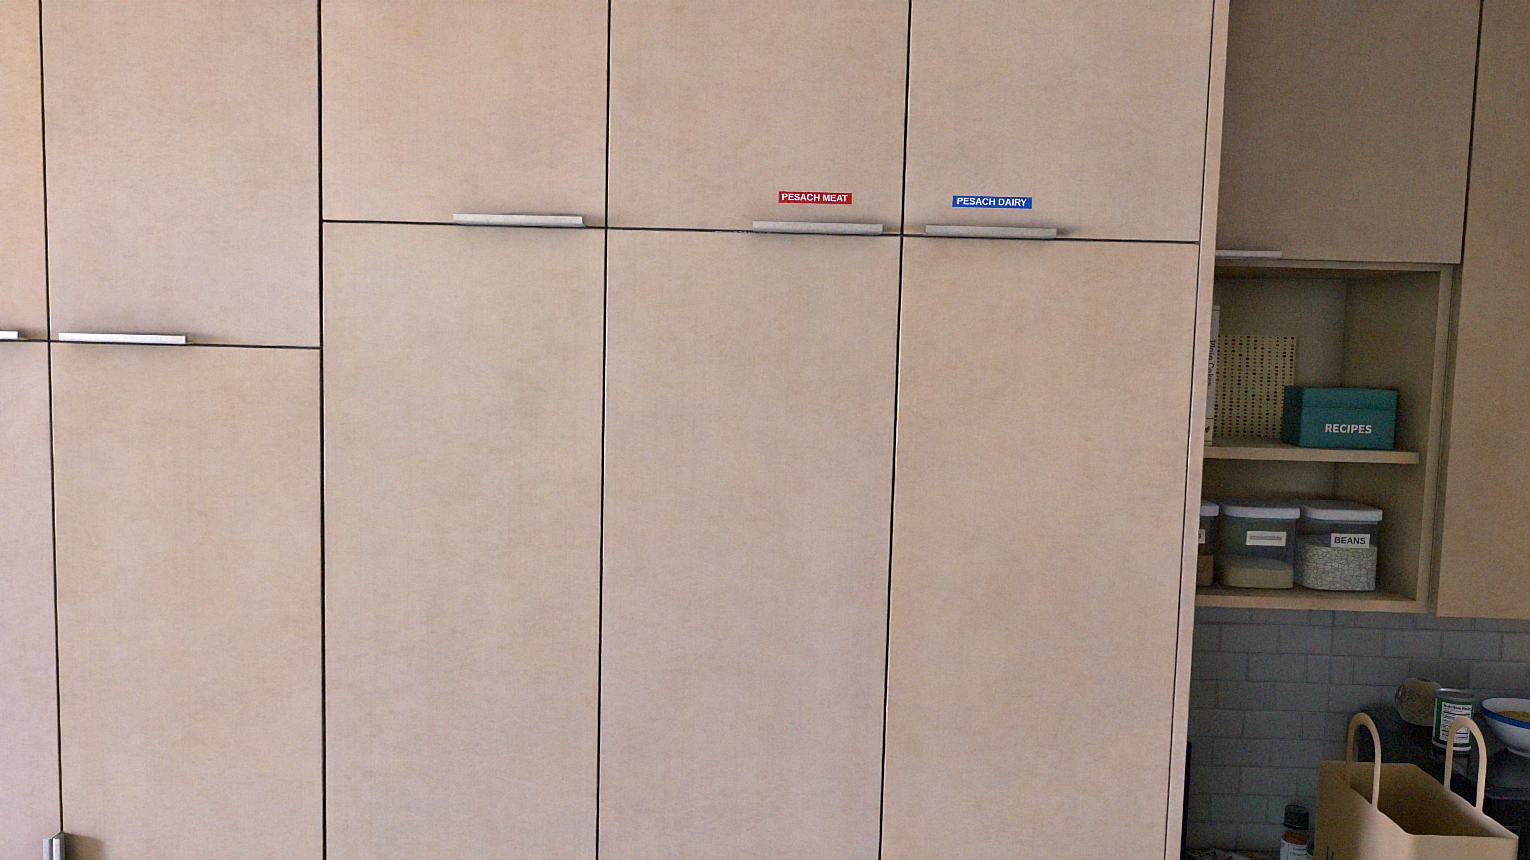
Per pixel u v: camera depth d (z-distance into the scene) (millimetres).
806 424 1494
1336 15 1709
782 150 1465
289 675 1534
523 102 1467
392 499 1513
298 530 1518
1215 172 1457
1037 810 1531
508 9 1457
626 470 1504
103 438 1512
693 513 1507
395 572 1521
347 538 1518
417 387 1500
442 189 1478
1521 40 1706
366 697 1536
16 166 1485
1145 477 1491
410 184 1478
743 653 1521
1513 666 2109
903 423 1491
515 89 1466
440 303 1490
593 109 1466
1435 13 1706
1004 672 1516
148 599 1529
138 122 1477
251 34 1465
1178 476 1490
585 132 1468
